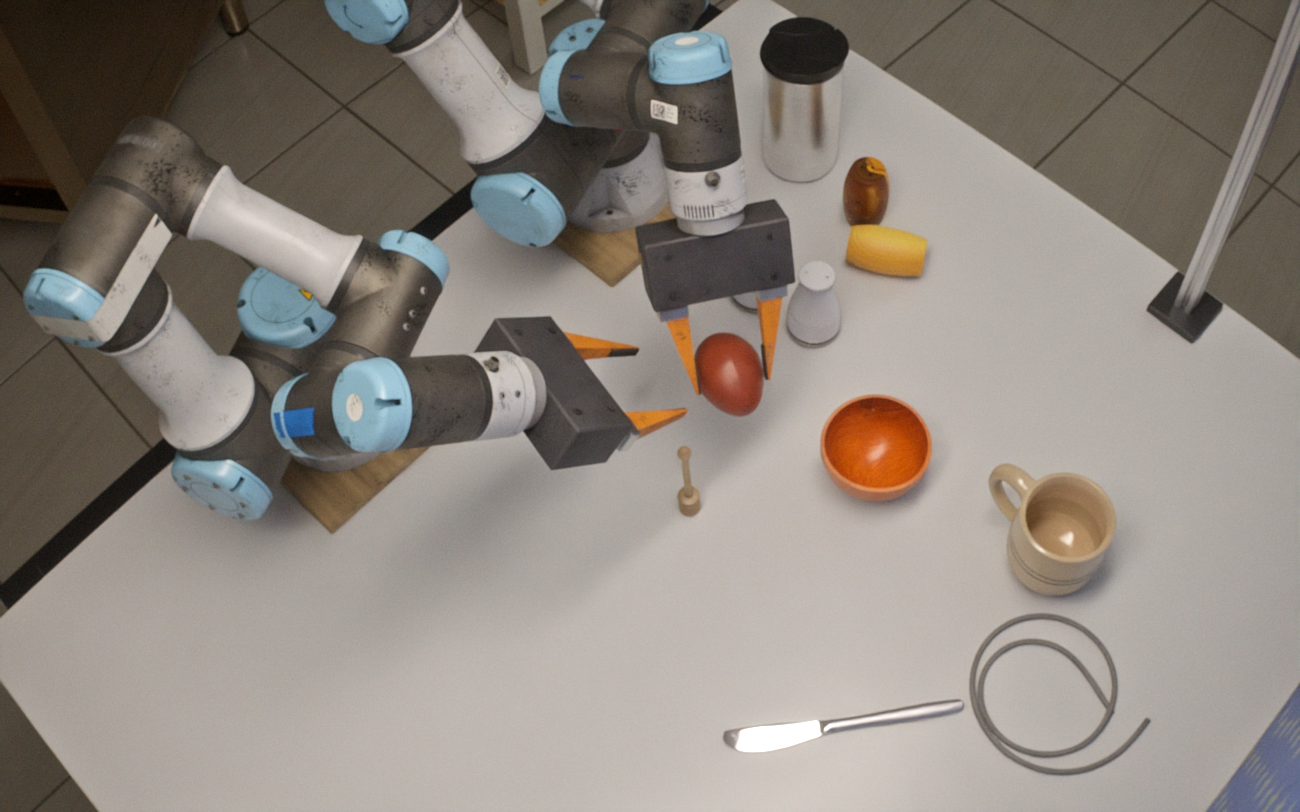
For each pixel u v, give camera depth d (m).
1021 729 1.225
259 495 1.172
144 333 1.031
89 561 1.347
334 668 1.284
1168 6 2.620
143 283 1.013
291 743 1.251
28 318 2.395
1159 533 1.306
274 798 1.226
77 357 2.348
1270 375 1.381
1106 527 1.220
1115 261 1.455
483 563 1.328
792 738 1.229
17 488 2.230
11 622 1.318
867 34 2.601
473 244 1.503
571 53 1.149
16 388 2.325
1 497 2.223
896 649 1.267
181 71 2.414
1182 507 1.317
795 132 1.448
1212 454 1.342
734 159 1.122
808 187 1.517
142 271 1.010
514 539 1.338
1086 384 1.386
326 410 1.010
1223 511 1.313
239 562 1.339
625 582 1.312
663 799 1.213
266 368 1.191
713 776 1.221
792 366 1.412
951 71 2.550
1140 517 1.315
